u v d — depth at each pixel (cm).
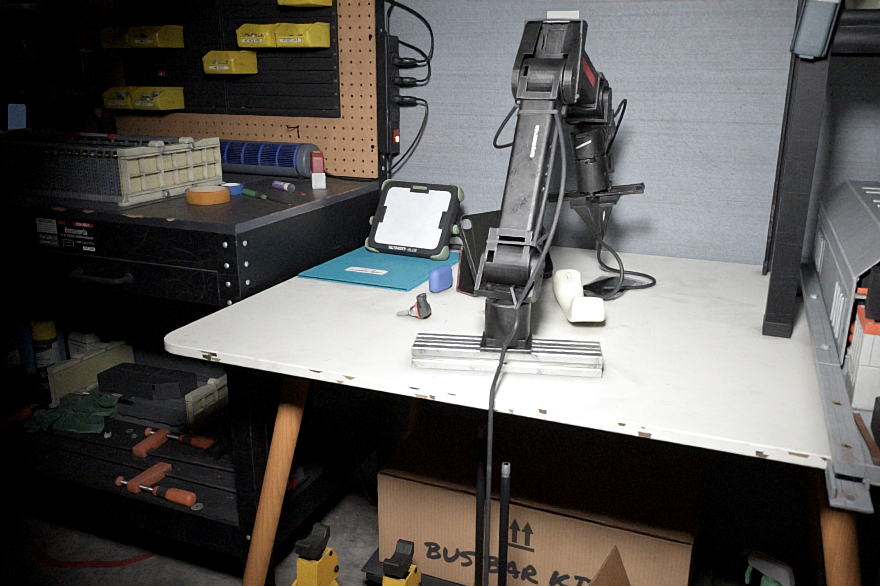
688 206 162.6
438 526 155.2
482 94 173.0
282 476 126.5
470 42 170.8
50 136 175.2
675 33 154.5
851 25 102.6
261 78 186.4
